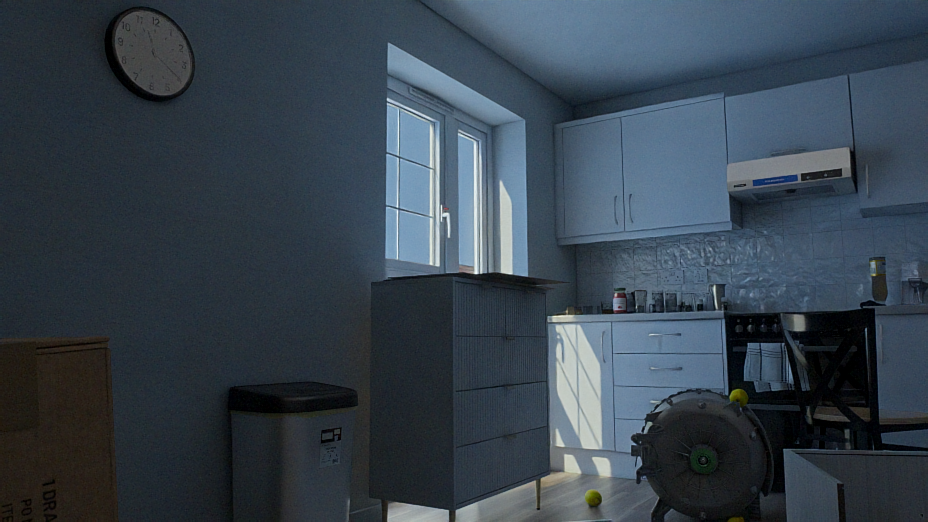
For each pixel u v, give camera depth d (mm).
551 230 4336
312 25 2663
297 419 2088
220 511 2163
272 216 2429
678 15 3440
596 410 3841
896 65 3411
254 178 2373
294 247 2507
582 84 4366
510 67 4024
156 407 2006
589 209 4268
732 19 3482
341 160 2750
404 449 2587
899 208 3439
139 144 2018
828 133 3557
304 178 2572
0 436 653
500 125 4229
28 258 1737
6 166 1708
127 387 1936
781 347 3292
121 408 1916
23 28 1762
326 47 2721
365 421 2762
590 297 4542
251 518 2099
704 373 3536
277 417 2072
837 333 3226
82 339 722
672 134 4020
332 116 2723
